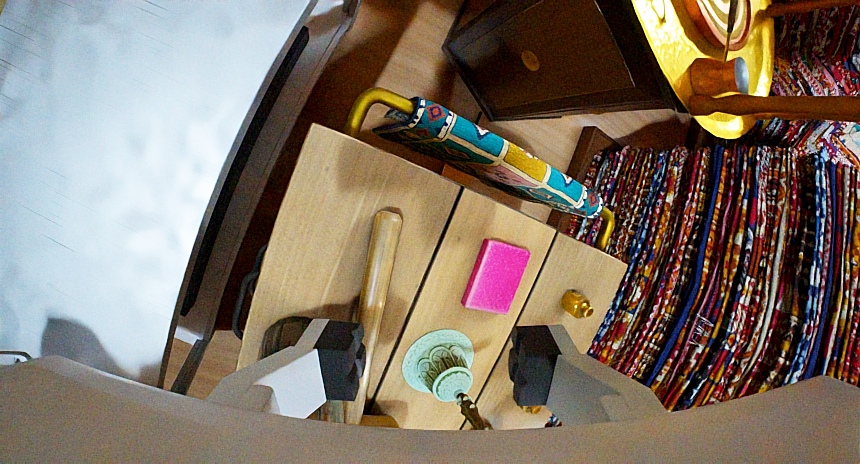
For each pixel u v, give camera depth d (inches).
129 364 14.51
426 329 14.59
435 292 14.30
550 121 52.63
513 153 15.85
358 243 12.75
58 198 11.58
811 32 25.62
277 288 12.12
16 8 8.20
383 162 12.35
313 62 34.52
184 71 12.70
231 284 42.61
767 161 26.49
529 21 26.29
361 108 13.49
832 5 14.70
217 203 31.22
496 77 37.20
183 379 29.84
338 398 3.36
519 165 16.12
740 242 27.51
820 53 25.22
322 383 3.28
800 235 22.19
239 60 13.47
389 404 14.96
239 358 12.20
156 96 12.50
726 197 30.89
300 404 3.03
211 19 12.49
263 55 13.78
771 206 25.44
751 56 21.42
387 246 12.16
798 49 27.65
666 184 38.64
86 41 10.44
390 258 12.34
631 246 41.68
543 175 16.68
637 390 2.43
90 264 12.86
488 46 33.90
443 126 14.49
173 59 12.36
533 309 16.32
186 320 36.03
